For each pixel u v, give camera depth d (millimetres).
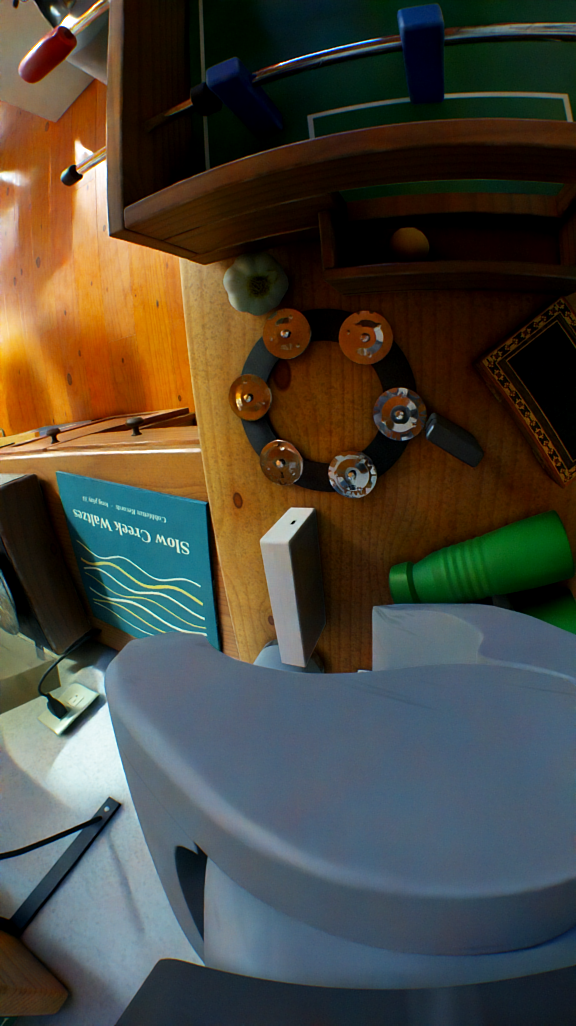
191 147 188
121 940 209
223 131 178
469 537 277
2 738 461
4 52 436
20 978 114
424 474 272
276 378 285
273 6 114
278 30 126
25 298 1278
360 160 113
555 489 234
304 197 153
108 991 152
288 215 174
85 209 998
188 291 280
